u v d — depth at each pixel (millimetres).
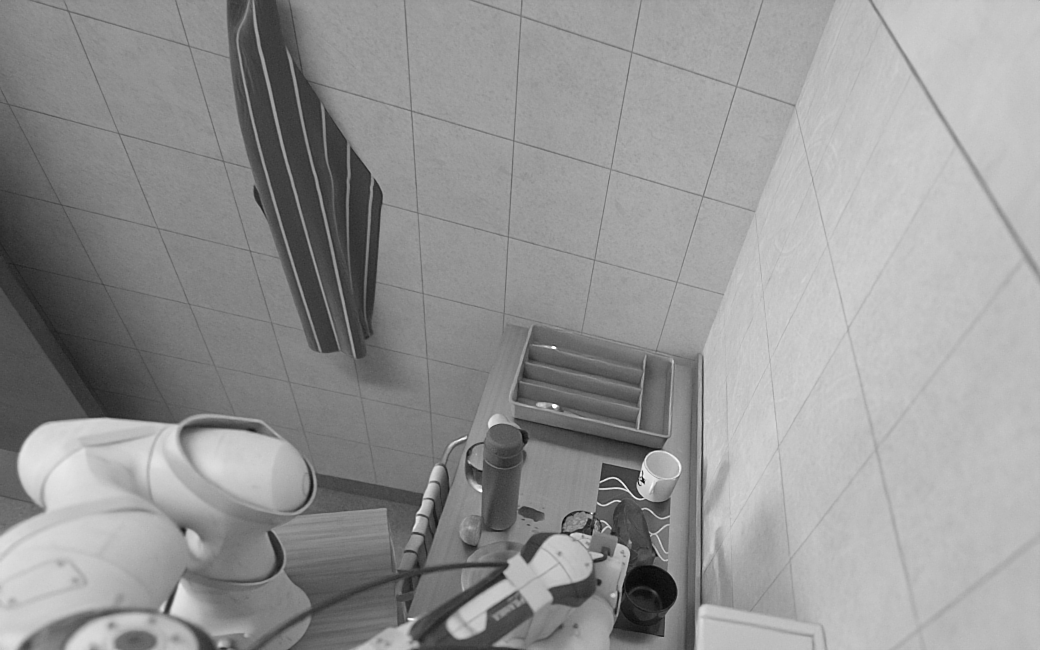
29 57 1127
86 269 1474
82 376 1750
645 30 1046
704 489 1251
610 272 1406
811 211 913
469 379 1682
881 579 532
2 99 1186
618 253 1368
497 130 1182
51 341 1336
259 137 1120
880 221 671
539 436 1301
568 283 1434
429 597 1027
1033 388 397
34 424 1525
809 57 1063
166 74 1137
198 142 1229
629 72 1095
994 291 455
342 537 1030
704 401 1419
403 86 1132
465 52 1085
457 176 1255
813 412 756
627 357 1494
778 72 1083
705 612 595
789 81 1093
